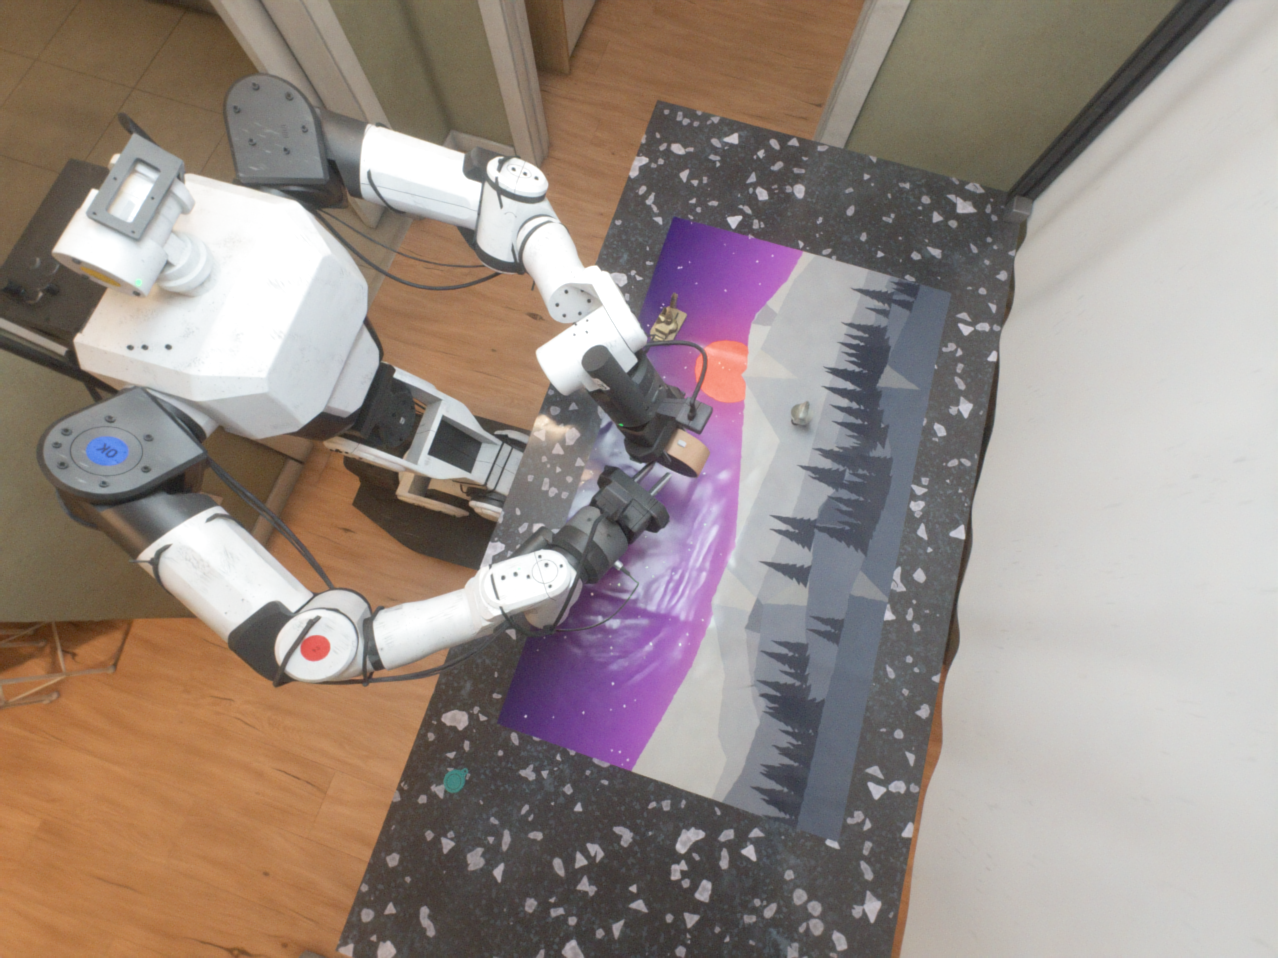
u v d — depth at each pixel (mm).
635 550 1026
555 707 962
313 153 642
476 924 886
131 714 1673
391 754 1653
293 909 1558
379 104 1675
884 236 1188
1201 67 823
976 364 1120
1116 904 572
